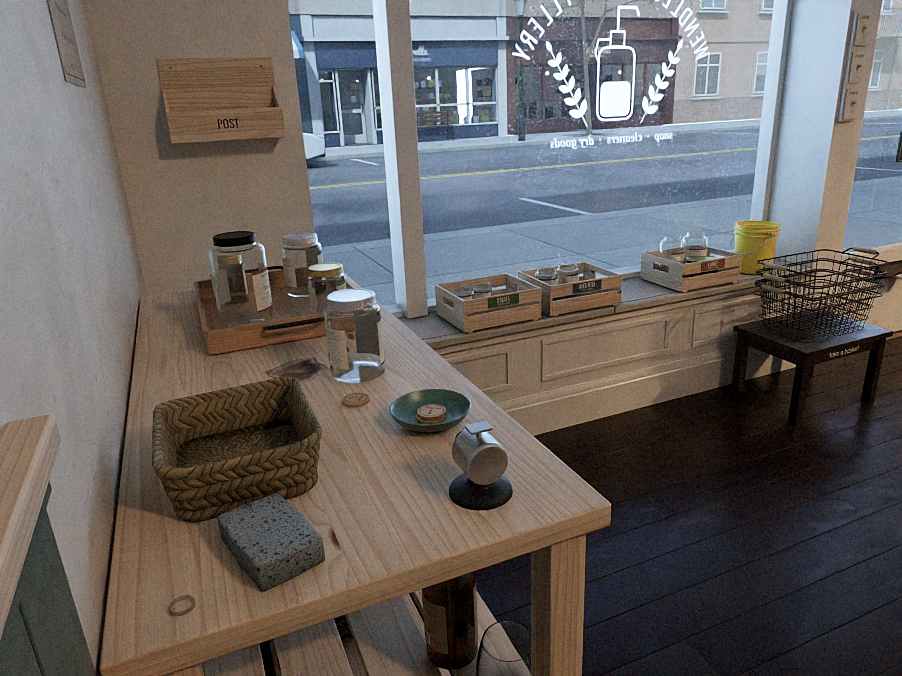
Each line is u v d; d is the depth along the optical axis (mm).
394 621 983
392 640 948
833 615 1542
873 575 1662
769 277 2369
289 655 930
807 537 1812
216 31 1641
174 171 1697
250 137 1669
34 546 348
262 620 531
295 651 936
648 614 1568
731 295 2627
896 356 2982
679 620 1547
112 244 1146
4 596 258
